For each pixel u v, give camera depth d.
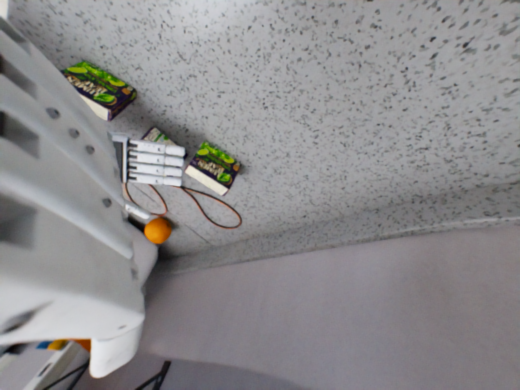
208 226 0.745
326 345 0.427
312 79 0.372
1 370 1.383
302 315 0.489
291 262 0.596
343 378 0.387
